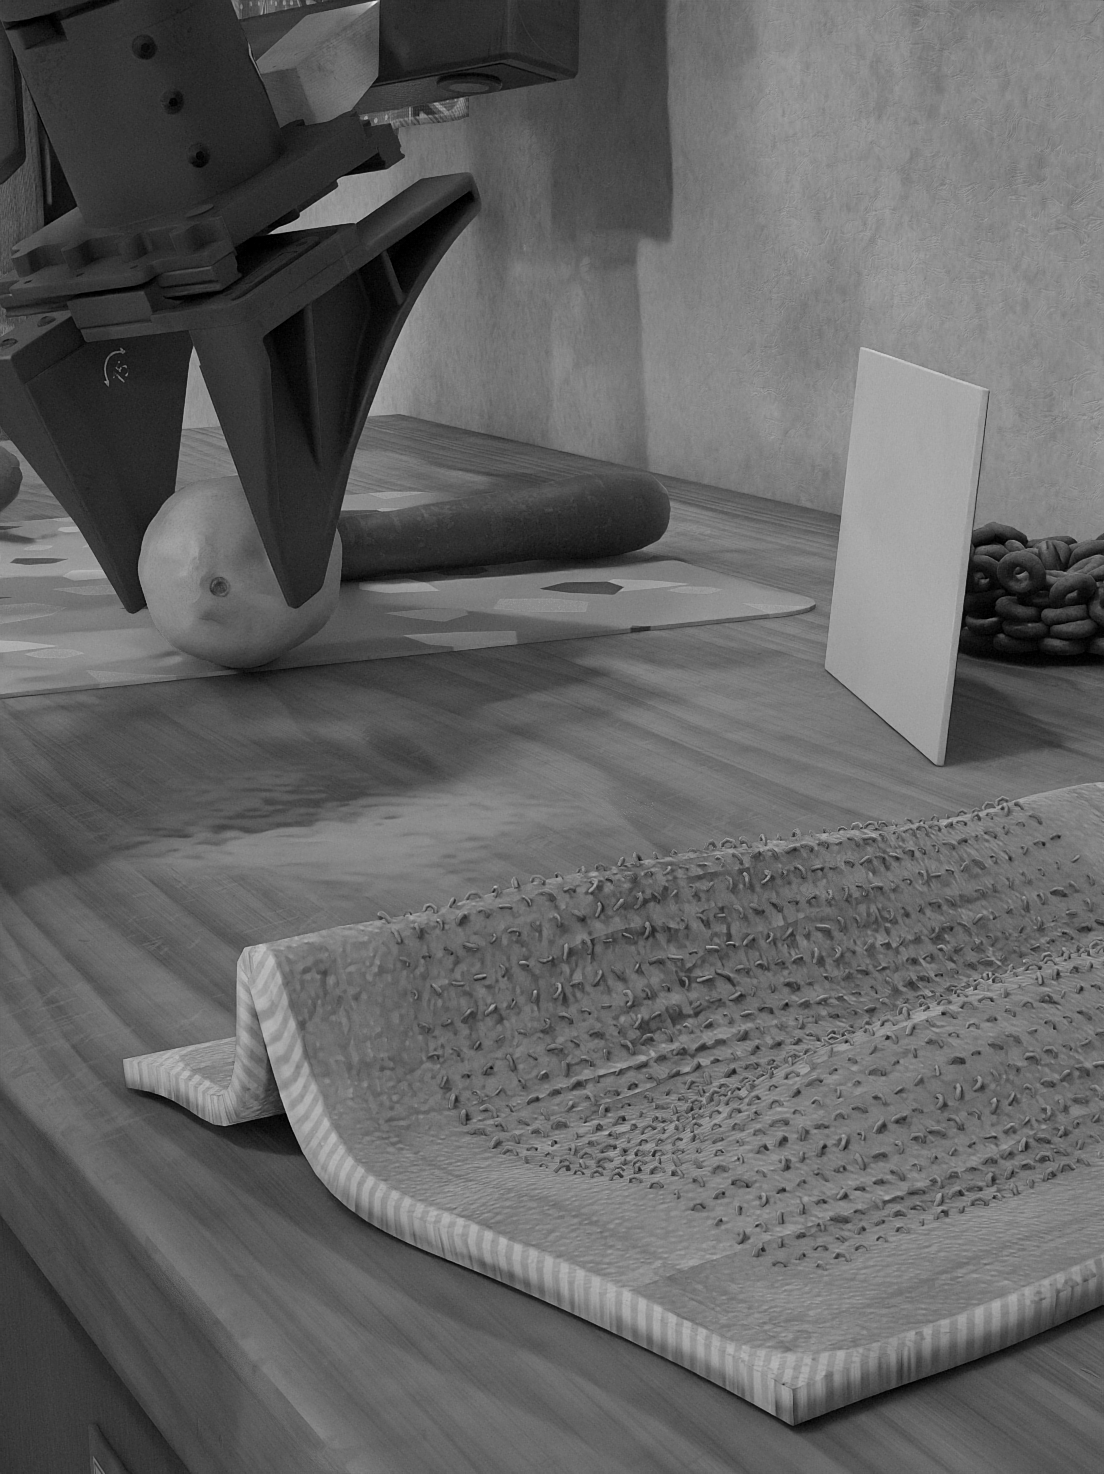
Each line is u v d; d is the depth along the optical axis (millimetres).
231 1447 368
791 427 1104
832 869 471
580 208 1255
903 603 699
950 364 997
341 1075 411
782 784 648
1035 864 499
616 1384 346
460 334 1393
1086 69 907
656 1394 343
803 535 1020
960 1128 403
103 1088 456
